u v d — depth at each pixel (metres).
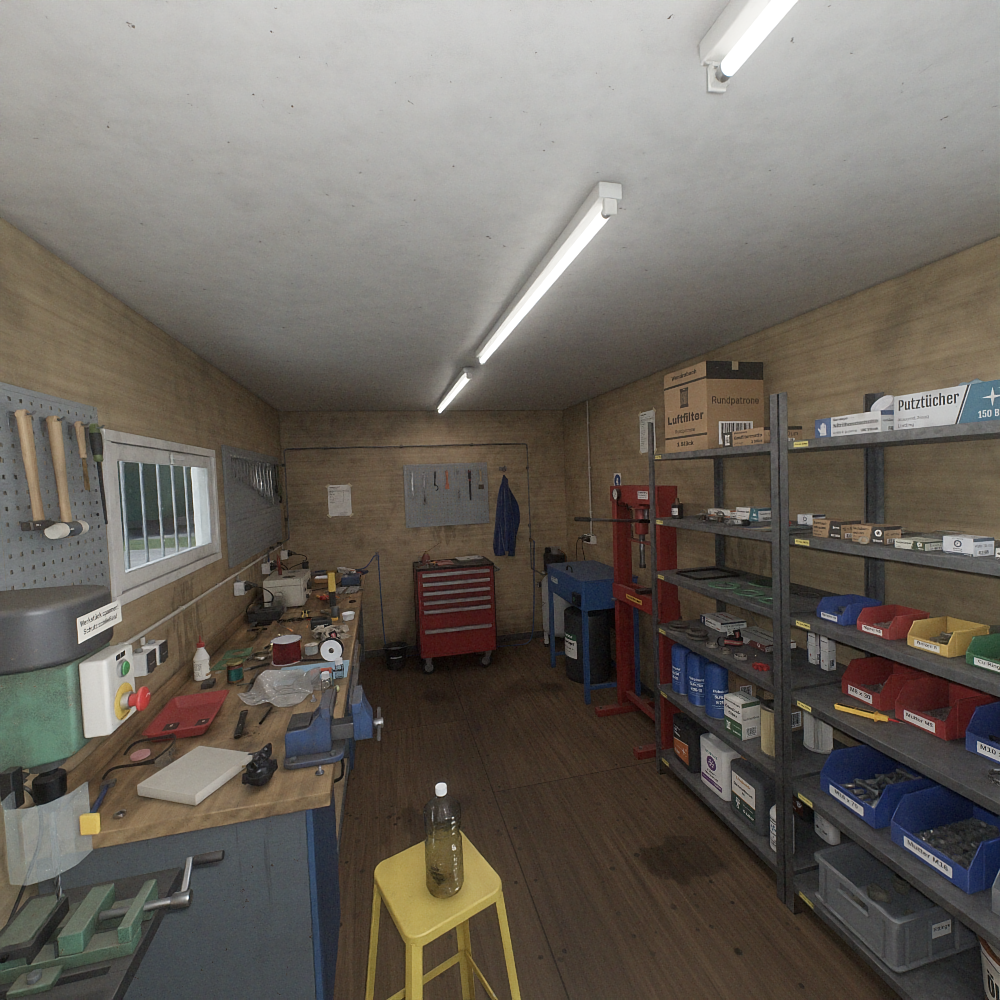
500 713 3.515
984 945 1.329
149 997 1.237
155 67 0.794
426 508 4.806
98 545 1.516
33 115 0.884
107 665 0.791
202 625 2.383
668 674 2.903
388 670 4.398
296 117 0.914
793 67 0.843
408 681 4.140
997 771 1.314
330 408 4.429
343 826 2.418
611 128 0.975
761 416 2.374
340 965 1.720
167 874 0.969
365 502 4.685
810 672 2.011
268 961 1.301
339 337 2.295
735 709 2.178
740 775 2.179
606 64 0.822
